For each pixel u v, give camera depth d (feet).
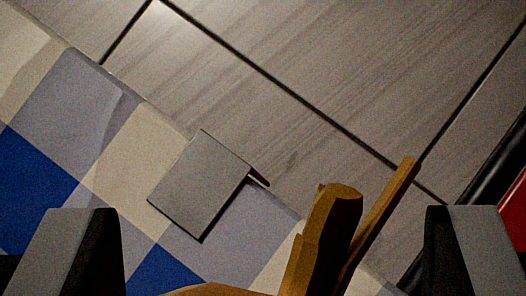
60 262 0.304
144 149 0.980
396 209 3.352
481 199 1.905
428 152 3.374
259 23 3.538
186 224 0.957
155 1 3.616
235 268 0.946
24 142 1.002
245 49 3.530
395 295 0.919
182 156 0.969
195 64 3.551
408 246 3.324
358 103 3.432
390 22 3.463
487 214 0.328
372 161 3.391
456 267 0.296
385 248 3.335
